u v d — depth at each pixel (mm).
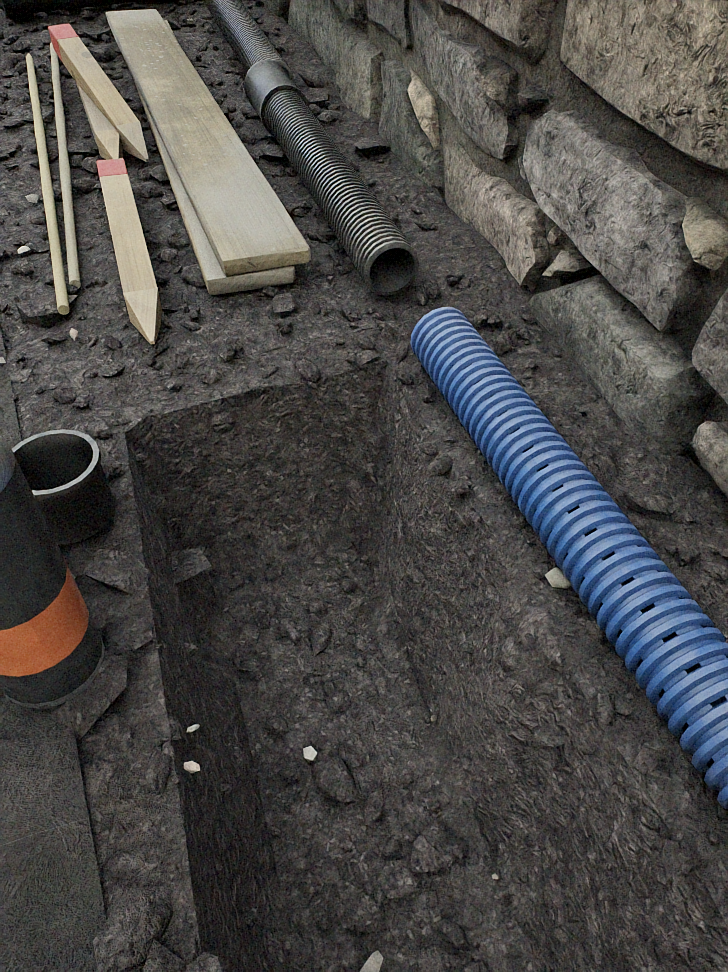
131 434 684
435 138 1002
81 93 1166
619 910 463
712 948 401
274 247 810
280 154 1066
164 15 1594
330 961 556
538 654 525
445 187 995
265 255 802
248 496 791
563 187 711
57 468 599
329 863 604
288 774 648
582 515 514
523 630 538
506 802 581
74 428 670
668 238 592
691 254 569
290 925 576
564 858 529
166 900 402
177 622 625
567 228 718
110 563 551
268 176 1052
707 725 415
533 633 529
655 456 631
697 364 581
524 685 535
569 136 694
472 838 617
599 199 659
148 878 416
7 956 384
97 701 479
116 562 552
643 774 445
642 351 638
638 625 458
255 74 1128
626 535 496
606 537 499
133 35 1339
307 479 803
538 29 710
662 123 580
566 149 699
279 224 848
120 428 678
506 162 851
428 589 680
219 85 1337
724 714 411
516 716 545
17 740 464
